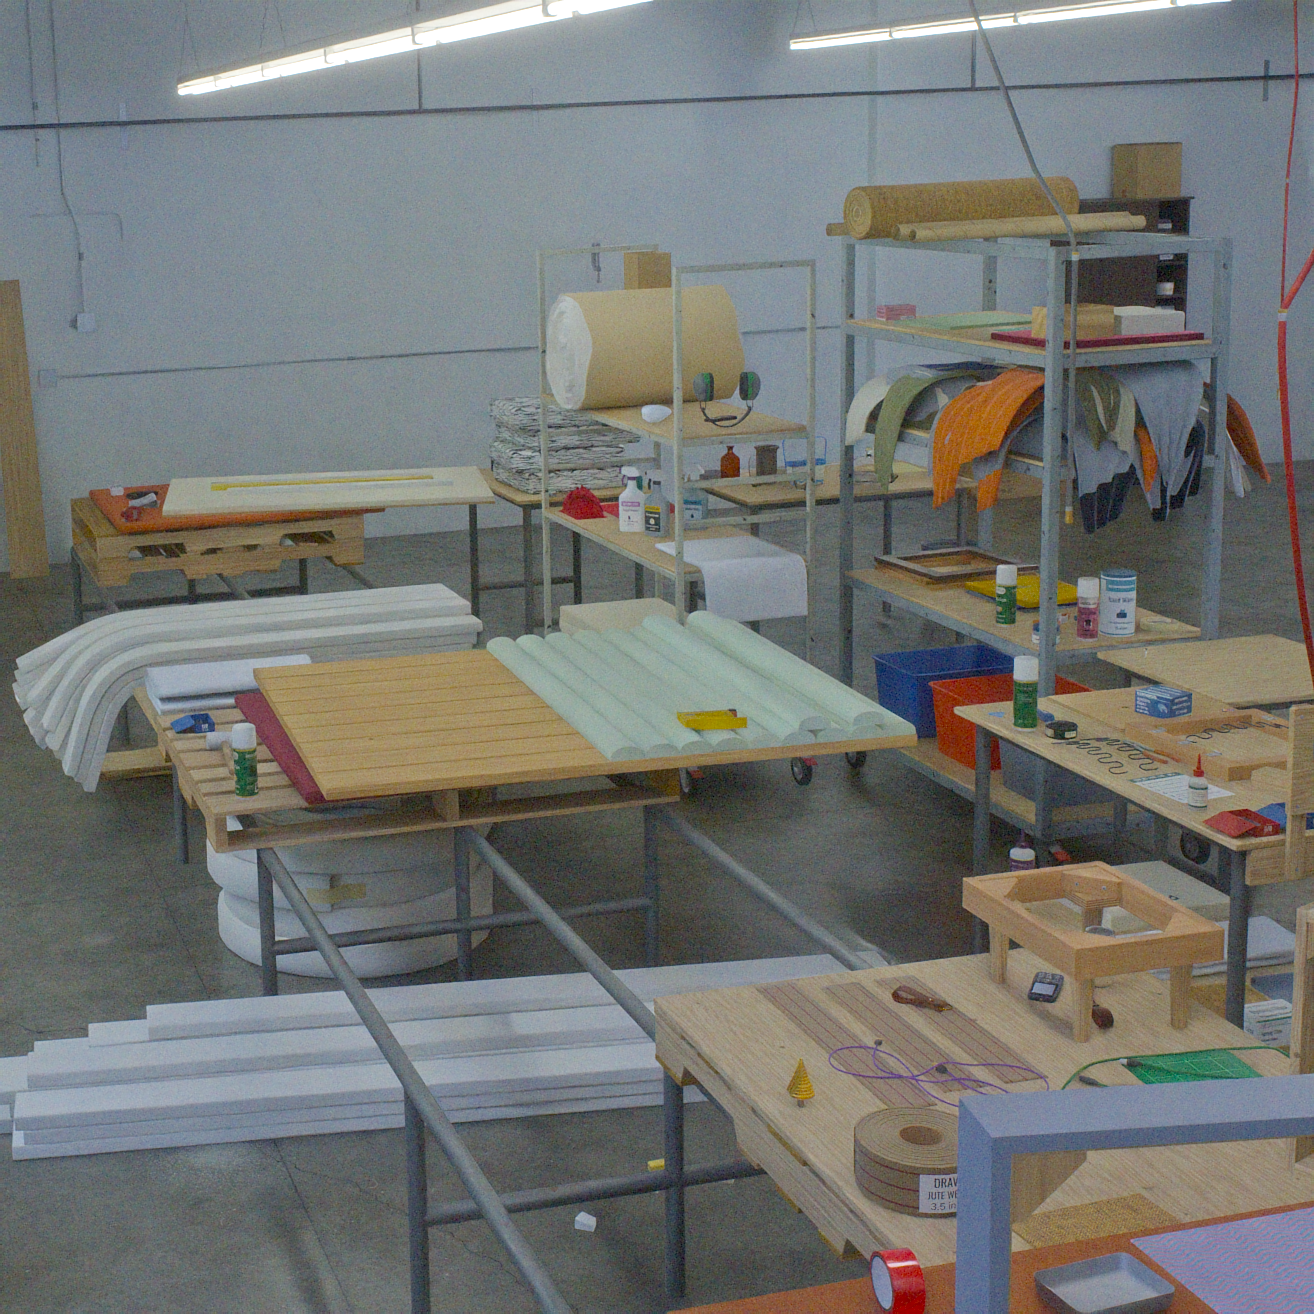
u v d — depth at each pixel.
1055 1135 2.317
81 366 12.521
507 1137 5.206
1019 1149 2.318
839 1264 4.565
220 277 12.614
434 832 6.219
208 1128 5.225
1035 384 6.578
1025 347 6.601
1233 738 5.631
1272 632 9.822
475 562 10.568
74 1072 5.328
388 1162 5.105
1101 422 6.454
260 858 5.717
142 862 7.321
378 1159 5.122
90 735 7.430
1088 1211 3.353
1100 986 4.207
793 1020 4.119
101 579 9.133
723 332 8.282
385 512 13.090
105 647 7.528
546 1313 3.412
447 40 5.885
